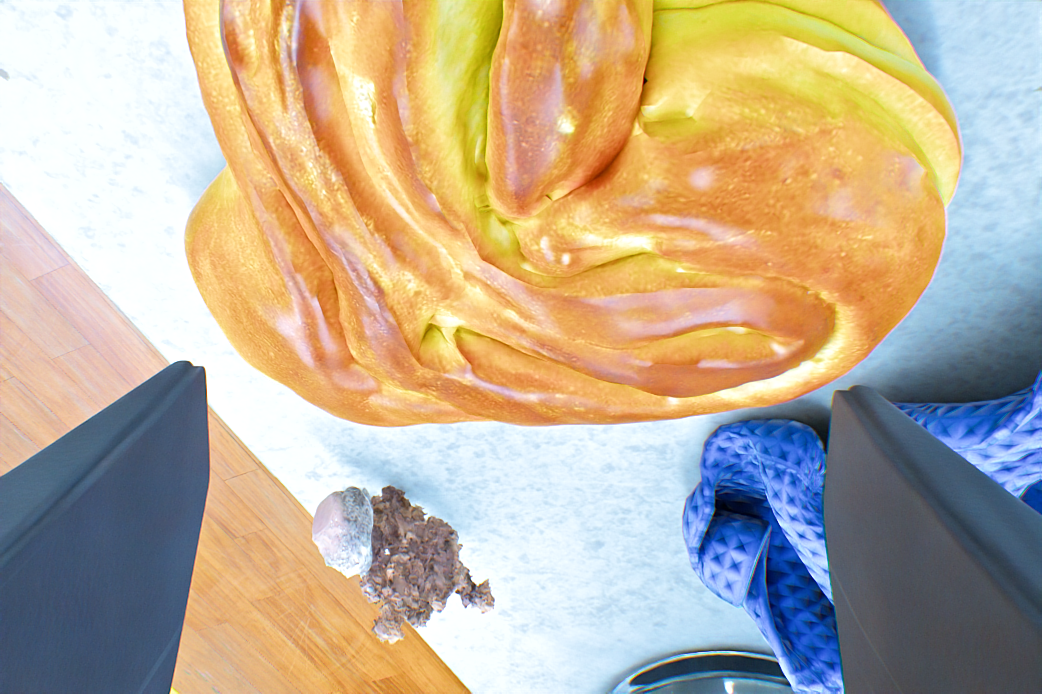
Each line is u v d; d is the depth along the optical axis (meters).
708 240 0.216
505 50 0.201
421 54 0.205
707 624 0.378
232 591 1.899
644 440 0.325
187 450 0.106
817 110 0.210
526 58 0.200
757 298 0.226
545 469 0.336
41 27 0.255
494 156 0.215
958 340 0.294
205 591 1.904
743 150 0.208
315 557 1.826
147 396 0.101
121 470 0.090
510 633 0.390
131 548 0.093
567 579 0.369
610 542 0.355
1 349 1.576
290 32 0.208
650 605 0.374
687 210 0.213
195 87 0.262
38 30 0.256
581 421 0.263
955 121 0.227
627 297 0.227
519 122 0.207
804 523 0.298
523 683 0.408
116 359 1.573
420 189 0.221
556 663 0.399
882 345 0.297
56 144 0.275
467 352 0.249
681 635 0.383
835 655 0.321
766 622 0.314
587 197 0.218
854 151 0.213
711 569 0.320
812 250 0.219
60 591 0.081
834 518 0.104
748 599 0.320
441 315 0.245
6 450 1.709
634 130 0.215
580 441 0.328
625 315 0.230
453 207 0.224
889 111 0.221
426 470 0.340
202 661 2.036
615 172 0.216
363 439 0.333
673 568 0.361
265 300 0.249
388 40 0.205
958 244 0.275
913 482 0.086
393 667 2.008
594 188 0.218
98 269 0.299
